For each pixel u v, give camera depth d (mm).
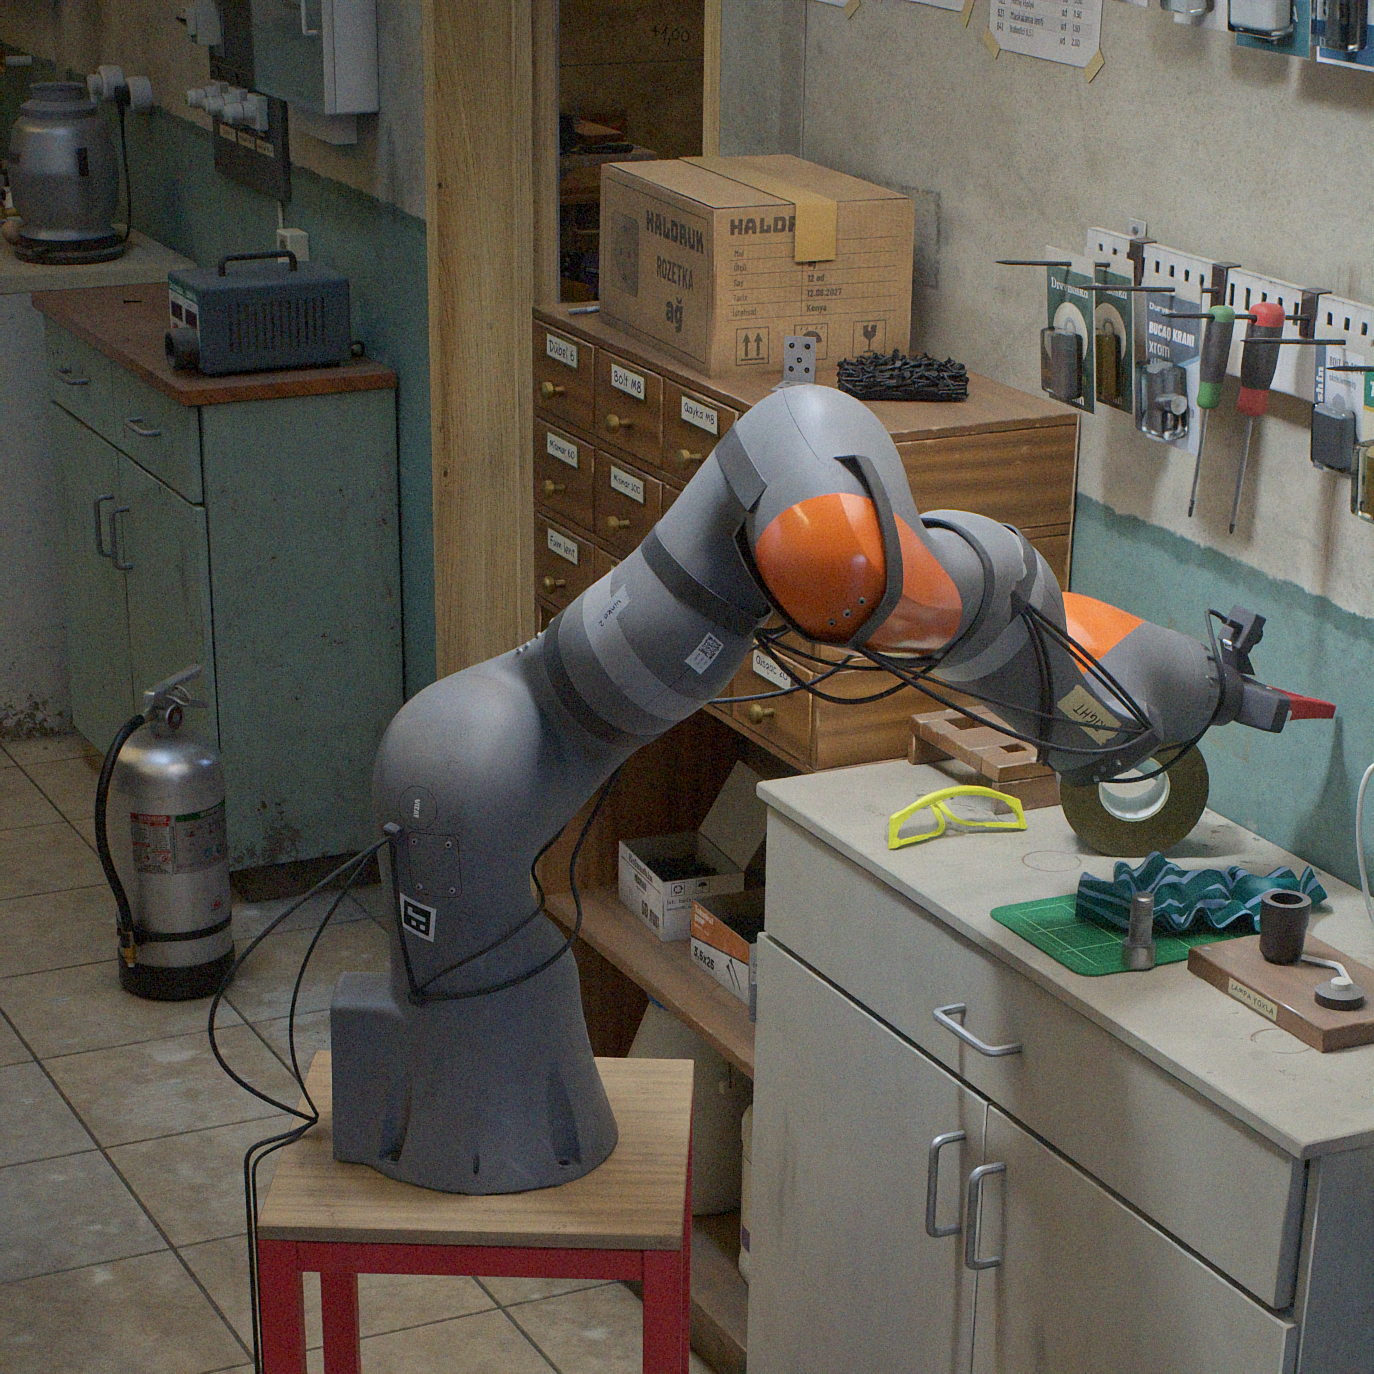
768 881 3228
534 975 2731
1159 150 3031
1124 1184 2703
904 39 3418
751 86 3752
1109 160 3110
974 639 2573
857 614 2431
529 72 4680
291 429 4939
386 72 4797
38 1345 3893
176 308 4947
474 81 4662
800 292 3351
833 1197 3224
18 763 5895
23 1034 4755
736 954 3706
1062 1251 2820
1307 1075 2562
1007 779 3109
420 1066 2773
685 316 3396
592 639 2559
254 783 5154
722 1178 3994
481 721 2641
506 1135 2770
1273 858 3020
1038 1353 2894
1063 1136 2782
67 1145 4409
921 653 2546
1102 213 3138
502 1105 2765
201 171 5694
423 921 2697
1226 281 2907
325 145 5093
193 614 5035
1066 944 2805
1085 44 3109
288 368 4978
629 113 7707
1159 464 3127
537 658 2663
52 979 4951
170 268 5783
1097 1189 2745
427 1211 2748
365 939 5120
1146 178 3059
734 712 3410
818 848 3112
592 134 5033
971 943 2868
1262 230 2908
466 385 4848
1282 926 2698
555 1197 2776
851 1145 3165
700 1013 3679
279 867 5257
